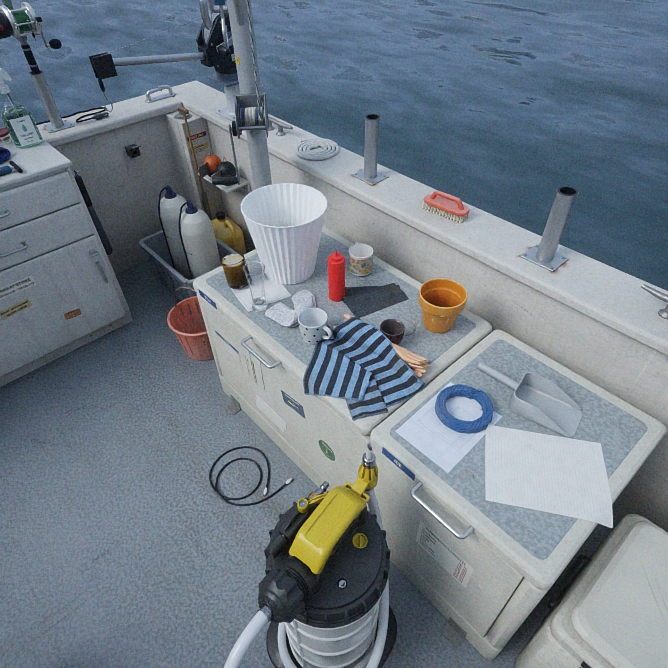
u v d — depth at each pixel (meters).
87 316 2.314
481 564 1.202
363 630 1.200
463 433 1.292
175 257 2.595
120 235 2.723
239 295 1.702
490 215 1.734
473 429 1.275
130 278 2.792
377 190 1.874
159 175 2.698
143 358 2.356
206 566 1.677
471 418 1.324
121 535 1.758
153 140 2.580
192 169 2.613
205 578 1.650
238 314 1.637
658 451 1.501
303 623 1.043
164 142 2.624
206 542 1.733
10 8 1.994
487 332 1.567
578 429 1.295
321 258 1.845
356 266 1.724
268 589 0.945
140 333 2.477
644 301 1.401
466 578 1.300
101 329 2.446
